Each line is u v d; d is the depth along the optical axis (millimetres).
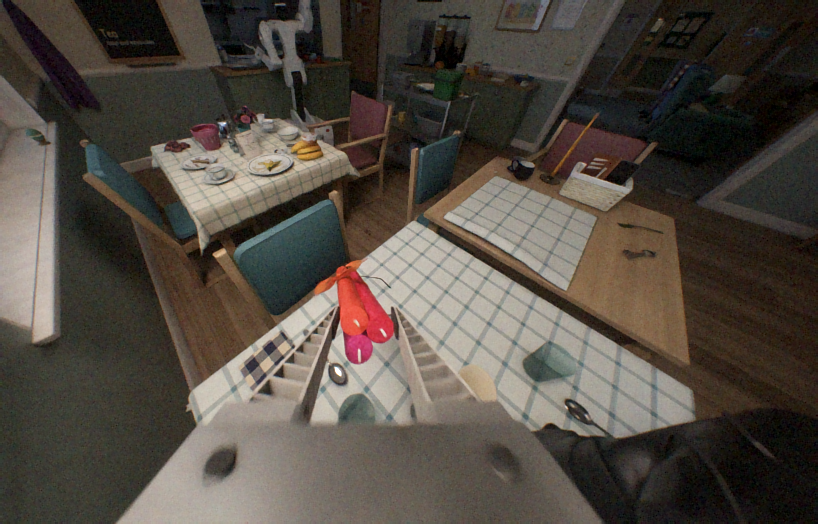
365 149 3181
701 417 1086
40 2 1659
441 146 1250
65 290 688
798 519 165
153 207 1153
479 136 3331
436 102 1865
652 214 1089
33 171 998
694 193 2656
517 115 2898
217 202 1015
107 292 881
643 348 679
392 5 3758
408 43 3511
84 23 1819
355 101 1976
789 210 2097
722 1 5594
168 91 2381
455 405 75
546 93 2925
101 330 723
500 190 1184
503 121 3026
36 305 560
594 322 764
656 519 195
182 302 1414
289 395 89
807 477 184
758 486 184
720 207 2363
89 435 490
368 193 2385
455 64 3434
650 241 946
